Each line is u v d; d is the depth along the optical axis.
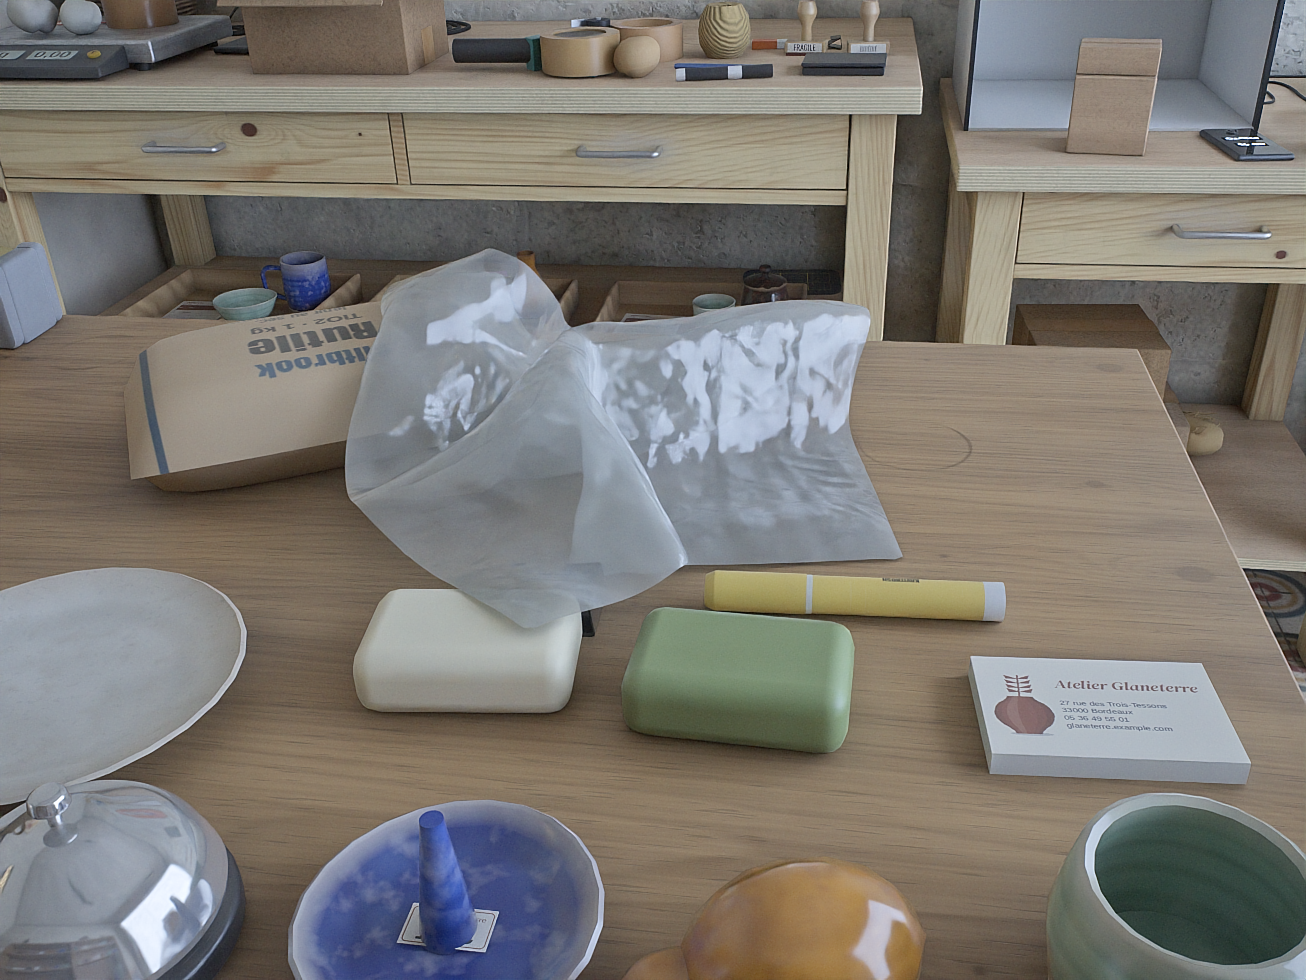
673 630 0.453
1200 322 2.261
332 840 0.403
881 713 0.450
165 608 0.506
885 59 1.640
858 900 0.322
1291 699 0.451
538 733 0.446
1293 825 0.396
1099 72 1.586
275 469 0.614
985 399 0.686
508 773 0.428
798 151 1.660
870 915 0.321
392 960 0.352
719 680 0.427
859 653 0.483
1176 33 1.983
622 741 0.441
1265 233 1.584
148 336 0.811
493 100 1.658
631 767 0.429
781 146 1.660
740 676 0.427
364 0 1.643
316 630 0.508
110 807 0.350
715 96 1.609
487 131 1.715
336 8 1.716
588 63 1.665
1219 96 1.880
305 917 0.359
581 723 0.451
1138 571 0.529
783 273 2.290
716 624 0.455
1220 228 1.622
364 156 1.762
